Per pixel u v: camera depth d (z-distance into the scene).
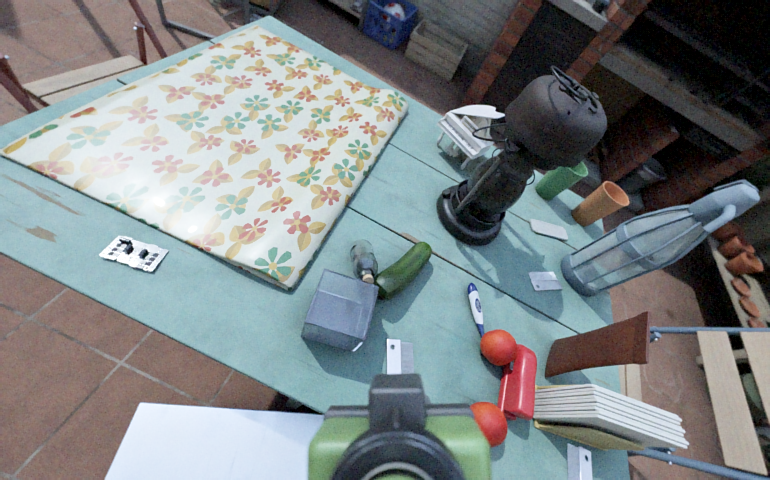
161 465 0.384
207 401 0.912
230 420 0.431
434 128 0.775
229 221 0.446
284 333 0.399
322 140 0.603
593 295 0.639
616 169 2.316
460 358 0.466
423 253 0.496
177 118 0.513
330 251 0.486
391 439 0.134
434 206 0.623
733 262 1.870
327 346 0.409
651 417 0.388
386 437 0.134
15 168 0.392
